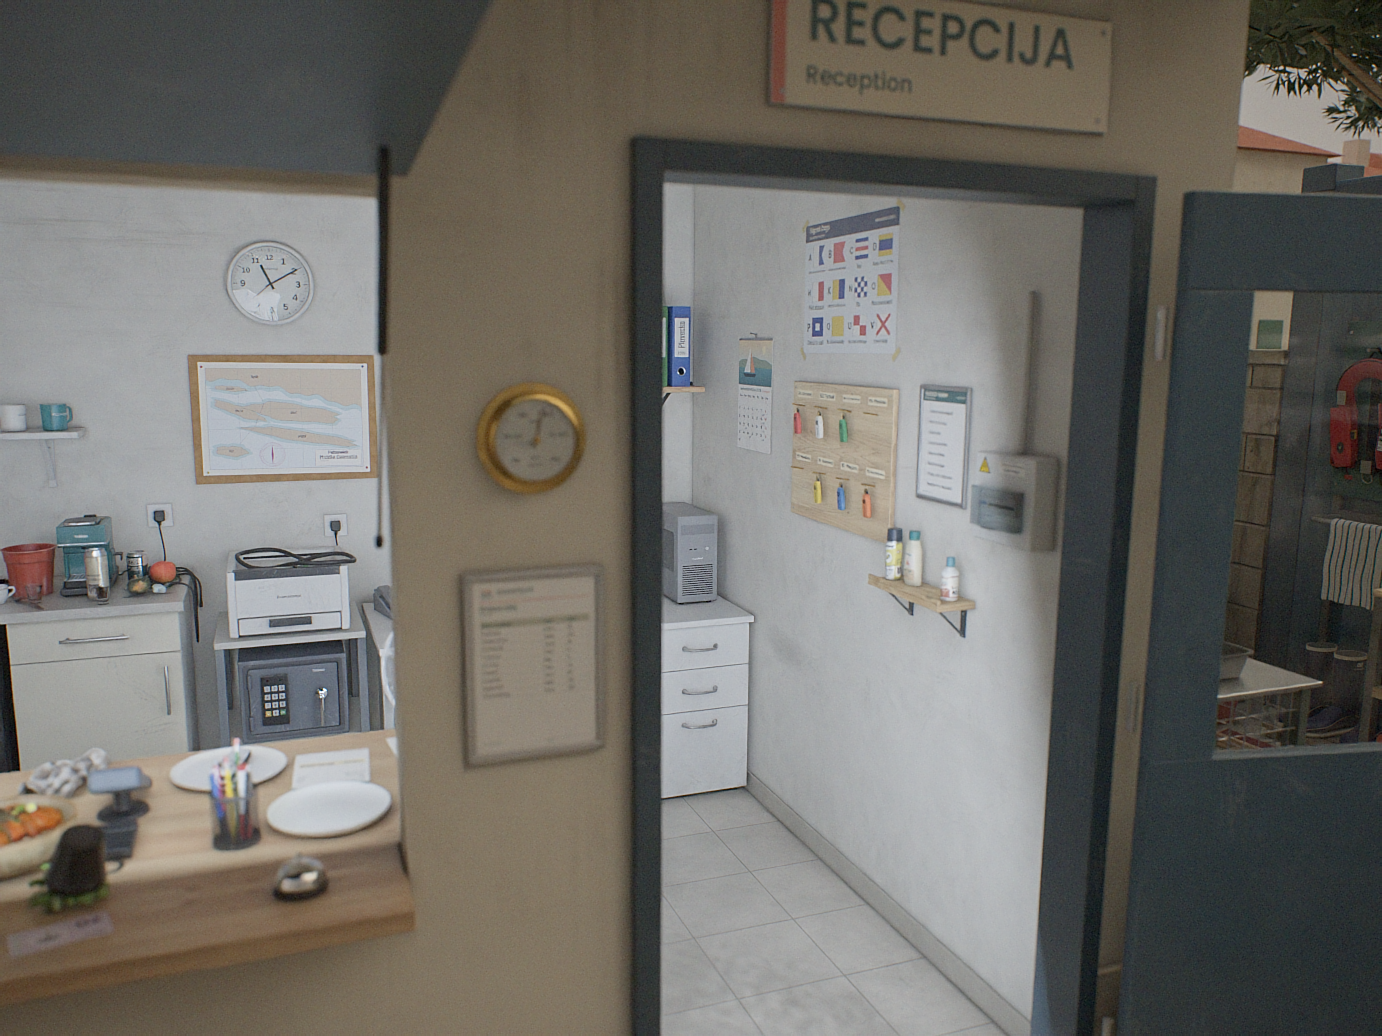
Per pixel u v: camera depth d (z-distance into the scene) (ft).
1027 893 9.153
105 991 5.578
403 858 6.296
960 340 9.622
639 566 6.156
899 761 10.949
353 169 5.119
